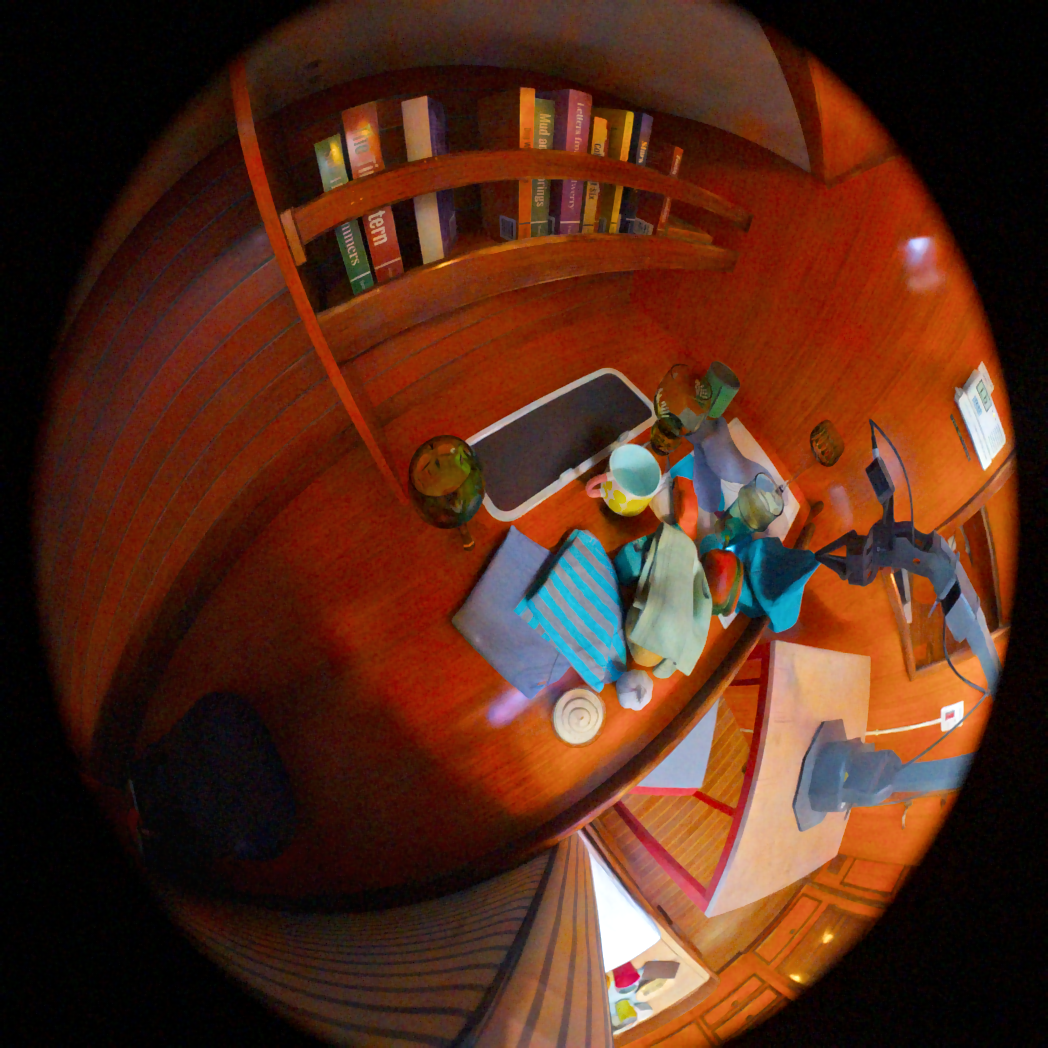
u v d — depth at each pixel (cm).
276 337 28.5
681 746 78.1
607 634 35.4
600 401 54.6
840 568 22.8
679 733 28.8
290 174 12.5
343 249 17.9
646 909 35.4
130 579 16.6
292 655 34.3
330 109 9.8
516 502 45.3
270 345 28.1
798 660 32.2
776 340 40.7
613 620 36.2
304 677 33.3
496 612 38.1
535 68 15.3
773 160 15.6
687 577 33.7
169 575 25.9
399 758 30.3
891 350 15.2
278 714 30.1
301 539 42.2
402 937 8.0
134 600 17.7
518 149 15.2
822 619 49.3
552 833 24.4
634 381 58.4
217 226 10.7
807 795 20.6
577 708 31.4
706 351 60.1
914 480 17.4
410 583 40.2
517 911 10.0
